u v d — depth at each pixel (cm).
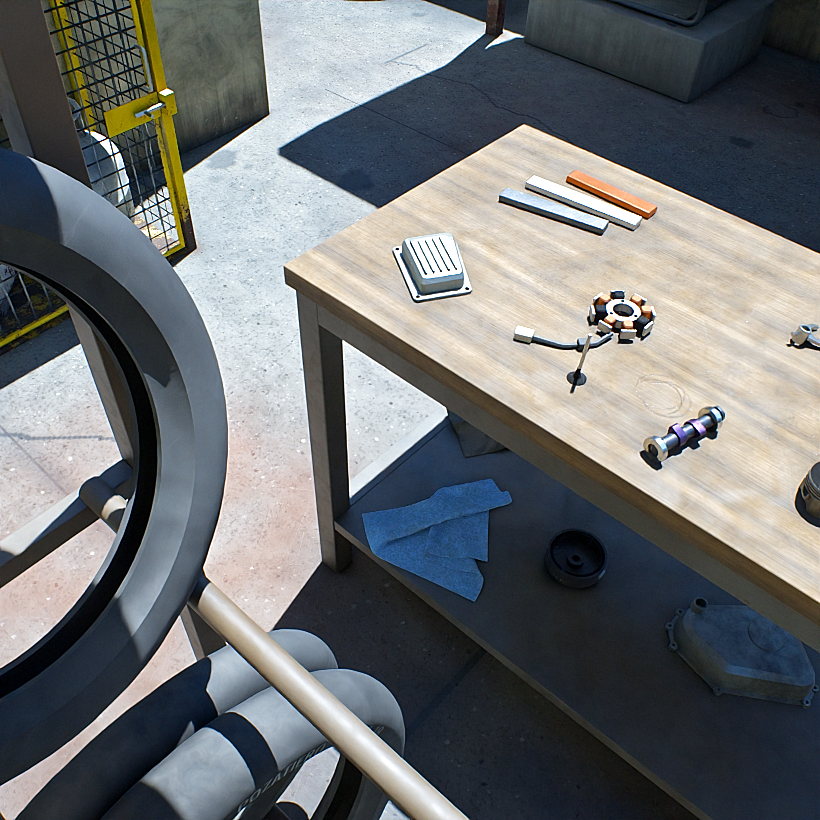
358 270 119.1
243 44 288.7
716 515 90.4
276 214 268.4
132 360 73.4
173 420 71.1
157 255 66.1
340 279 117.6
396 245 123.5
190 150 295.4
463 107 322.7
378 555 155.9
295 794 144.6
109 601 76.7
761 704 137.2
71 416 205.4
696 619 142.4
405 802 65.8
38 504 186.5
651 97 333.6
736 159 301.0
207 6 269.4
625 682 139.6
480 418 108.2
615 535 160.5
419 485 167.9
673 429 95.5
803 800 126.3
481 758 149.8
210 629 119.5
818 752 131.6
